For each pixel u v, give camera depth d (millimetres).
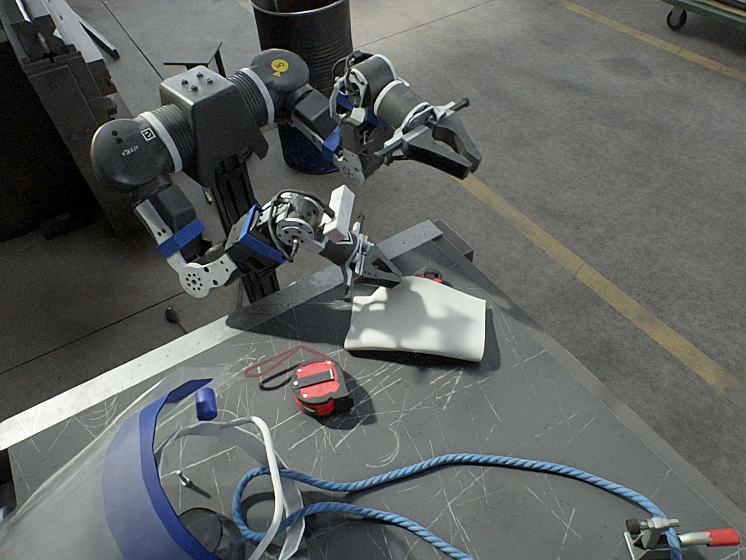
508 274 2234
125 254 2448
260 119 964
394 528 698
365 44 3683
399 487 732
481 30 3715
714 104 2953
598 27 3633
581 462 741
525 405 802
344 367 864
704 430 1746
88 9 4341
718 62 3237
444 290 906
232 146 943
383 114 731
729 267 2189
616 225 2386
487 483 729
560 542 677
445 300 896
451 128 719
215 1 4317
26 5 1934
